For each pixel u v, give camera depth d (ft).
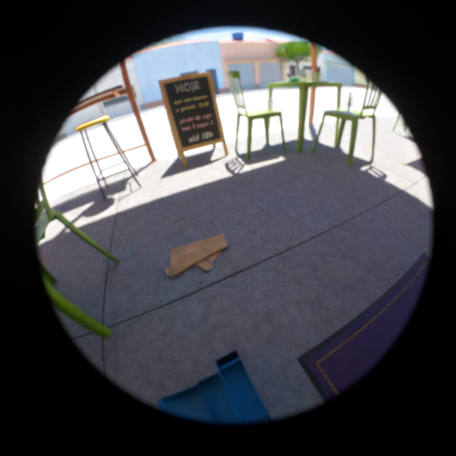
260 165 5.796
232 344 1.996
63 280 2.963
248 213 3.890
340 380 1.523
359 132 7.956
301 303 2.273
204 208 4.240
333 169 5.065
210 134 6.350
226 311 2.316
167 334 2.148
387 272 2.396
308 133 8.241
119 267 3.103
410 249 2.615
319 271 2.601
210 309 2.360
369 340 1.766
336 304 2.188
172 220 4.018
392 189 3.996
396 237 2.862
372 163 5.186
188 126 5.972
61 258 3.453
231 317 2.248
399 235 2.884
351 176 4.655
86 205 5.245
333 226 3.280
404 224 3.065
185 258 3.065
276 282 2.556
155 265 3.057
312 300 2.282
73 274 3.066
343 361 1.667
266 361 1.816
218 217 3.905
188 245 3.338
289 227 3.402
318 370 1.653
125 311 2.432
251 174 5.356
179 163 6.875
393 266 2.450
